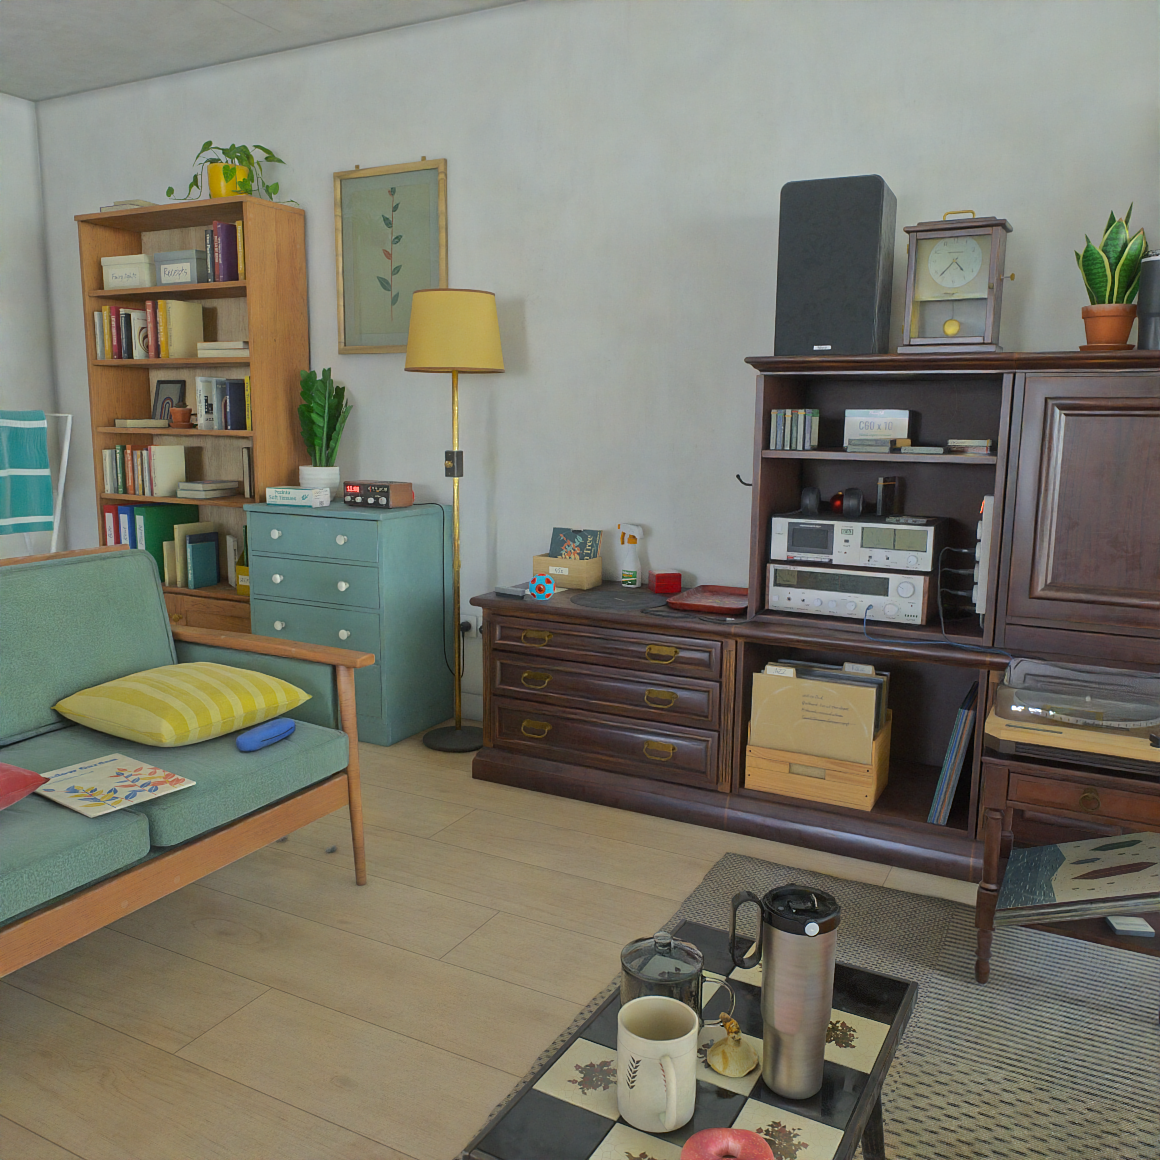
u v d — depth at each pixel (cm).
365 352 379.8
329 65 371.7
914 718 303.4
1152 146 257.5
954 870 254.2
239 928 226.6
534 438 353.4
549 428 350.0
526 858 263.7
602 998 199.9
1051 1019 194.5
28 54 387.1
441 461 373.0
